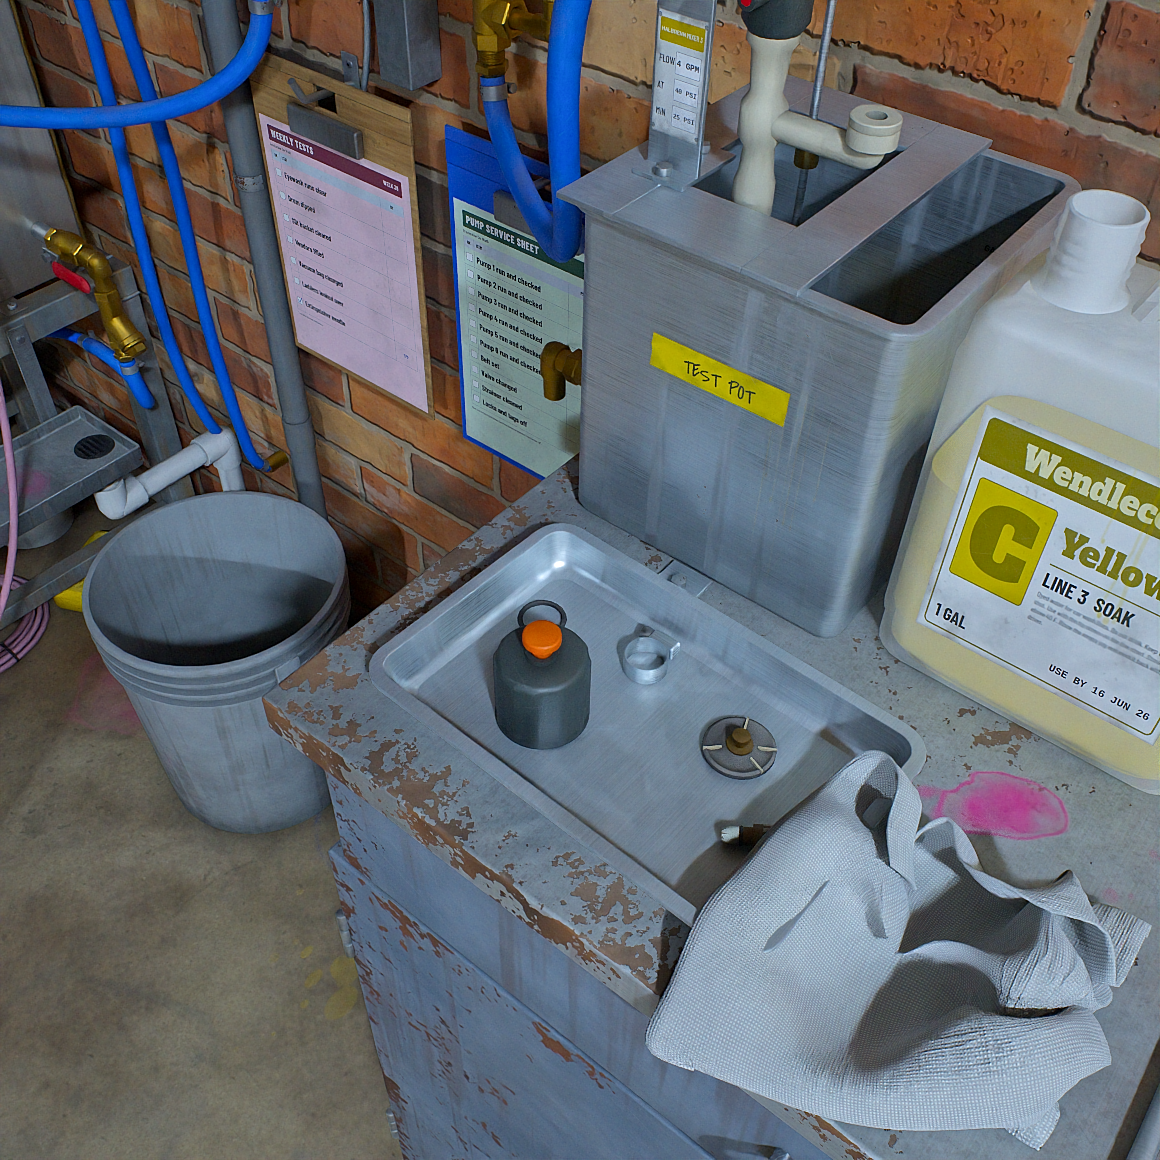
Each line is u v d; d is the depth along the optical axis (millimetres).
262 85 1190
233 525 1563
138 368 1535
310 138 1172
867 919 568
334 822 1612
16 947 1474
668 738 651
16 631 1808
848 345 573
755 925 541
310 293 1341
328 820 1614
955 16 760
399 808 626
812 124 589
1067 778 642
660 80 616
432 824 613
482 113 1072
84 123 1155
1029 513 572
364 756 641
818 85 638
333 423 1550
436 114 1110
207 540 1568
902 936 553
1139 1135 502
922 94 802
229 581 1624
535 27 874
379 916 796
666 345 650
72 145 1581
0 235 1441
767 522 678
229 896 1530
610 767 636
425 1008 848
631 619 713
